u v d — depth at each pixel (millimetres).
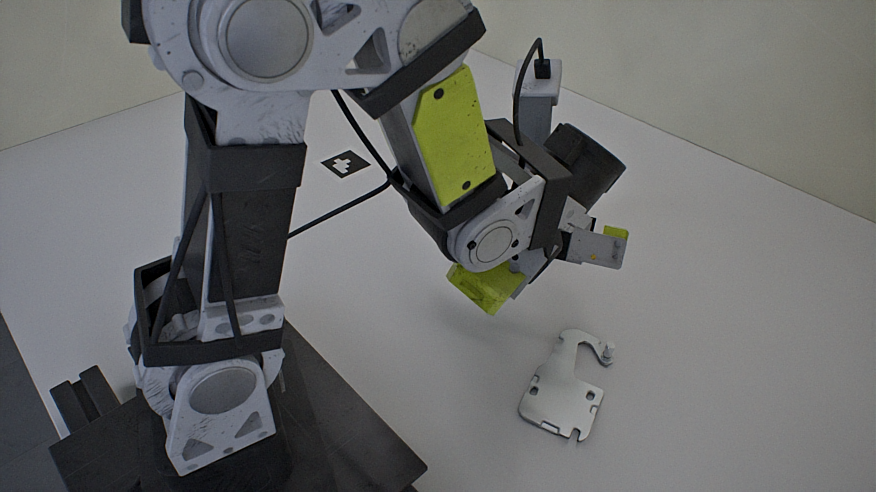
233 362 309
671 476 466
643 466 472
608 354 541
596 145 399
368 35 236
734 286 631
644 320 592
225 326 294
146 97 927
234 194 257
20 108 810
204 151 241
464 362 550
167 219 706
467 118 300
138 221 702
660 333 579
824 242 689
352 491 407
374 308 600
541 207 365
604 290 624
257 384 330
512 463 473
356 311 597
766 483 462
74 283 621
